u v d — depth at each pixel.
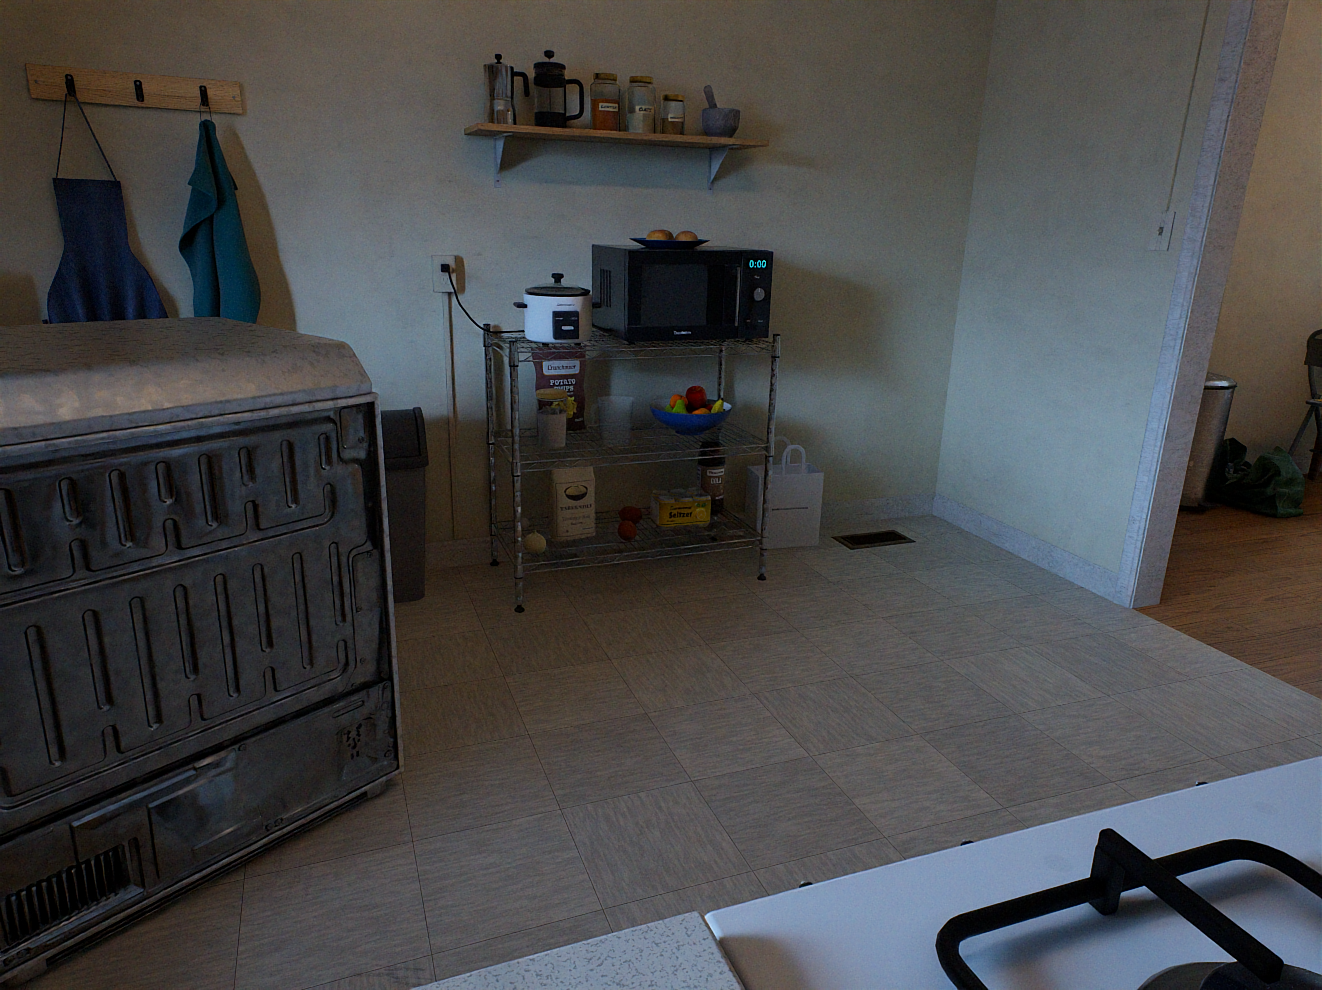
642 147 3.063
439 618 2.818
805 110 3.233
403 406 3.021
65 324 1.855
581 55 2.912
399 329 2.948
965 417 3.713
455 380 3.058
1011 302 3.421
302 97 2.671
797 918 0.439
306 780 1.815
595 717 2.287
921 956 0.420
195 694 1.604
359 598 1.837
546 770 2.067
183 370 1.507
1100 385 3.070
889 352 3.648
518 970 0.386
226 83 2.583
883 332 3.611
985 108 3.473
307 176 2.732
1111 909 0.447
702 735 2.220
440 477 3.134
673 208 3.160
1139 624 2.910
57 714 1.433
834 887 0.460
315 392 1.640
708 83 3.082
